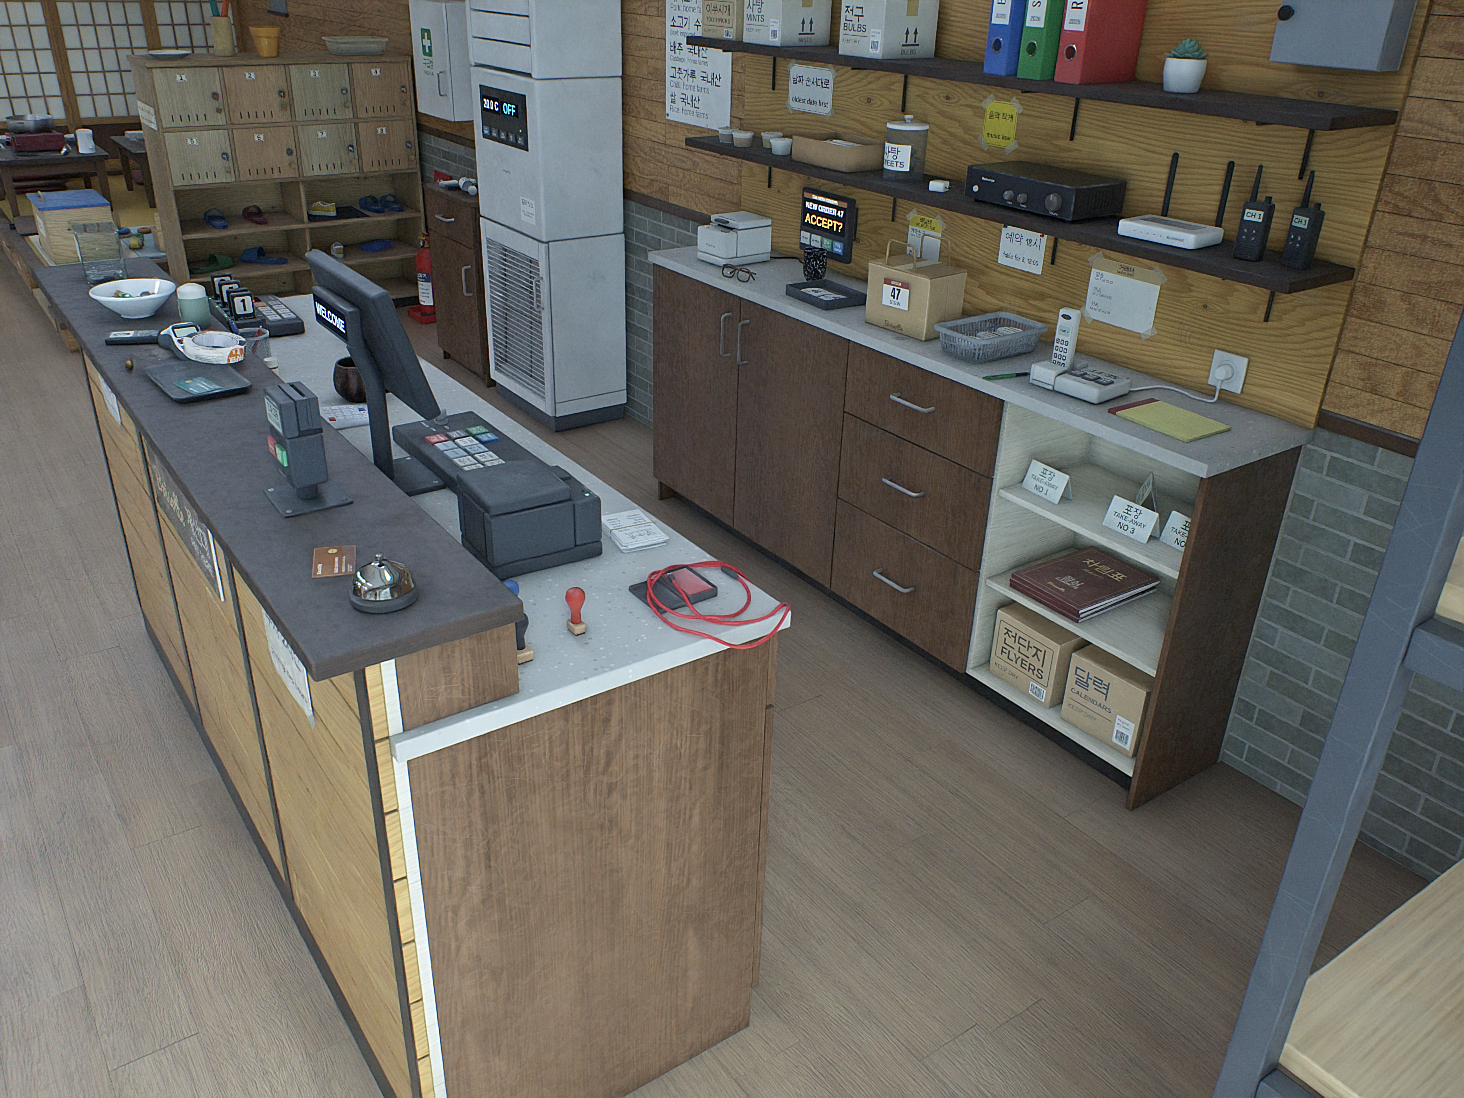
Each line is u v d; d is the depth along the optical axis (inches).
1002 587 116.78
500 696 61.07
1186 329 107.75
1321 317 97.24
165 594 110.41
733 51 141.17
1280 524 104.53
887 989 90.02
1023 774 114.23
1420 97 88.07
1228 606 104.88
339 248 243.49
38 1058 82.52
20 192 291.11
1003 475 113.43
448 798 61.71
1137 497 112.08
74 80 306.25
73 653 128.86
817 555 139.06
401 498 68.95
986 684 121.58
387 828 60.18
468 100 215.36
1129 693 107.92
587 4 166.04
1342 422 98.43
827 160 130.09
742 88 153.22
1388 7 84.40
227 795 108.26
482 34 176.38
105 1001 87.06
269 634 72.49
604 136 175.40
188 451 74.36
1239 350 103.96
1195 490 111.04
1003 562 119.02
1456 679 24.04
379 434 82.62
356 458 74.09
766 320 135.98
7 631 132.54
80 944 91.89
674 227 174.30
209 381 85.48
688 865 75.28
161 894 96.91
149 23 310.51
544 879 68.19
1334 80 91.85
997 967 92.28
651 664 65.37
